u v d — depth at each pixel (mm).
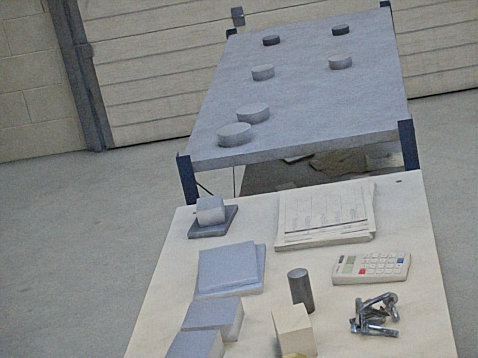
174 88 5772
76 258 4626
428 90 5657
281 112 2900
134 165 5618
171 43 5679
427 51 5577
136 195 5195
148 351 1964
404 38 5563
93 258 4588
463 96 5574
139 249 4577
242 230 2388
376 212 2332
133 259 4492
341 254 2129
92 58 5748
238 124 2774
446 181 4587
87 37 5706
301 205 2415
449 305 3610
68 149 6063
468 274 3784
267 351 1877
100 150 5936
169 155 5654
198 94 5773
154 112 5833
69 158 5954
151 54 5709
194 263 2278
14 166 6020
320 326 1920
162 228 4742
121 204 5123
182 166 2679
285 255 2223
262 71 3219
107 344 3843
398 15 5521
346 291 2023
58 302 4252
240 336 1945
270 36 3633
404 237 2189
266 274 2159
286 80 3178
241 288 2090
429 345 1789
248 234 2361
